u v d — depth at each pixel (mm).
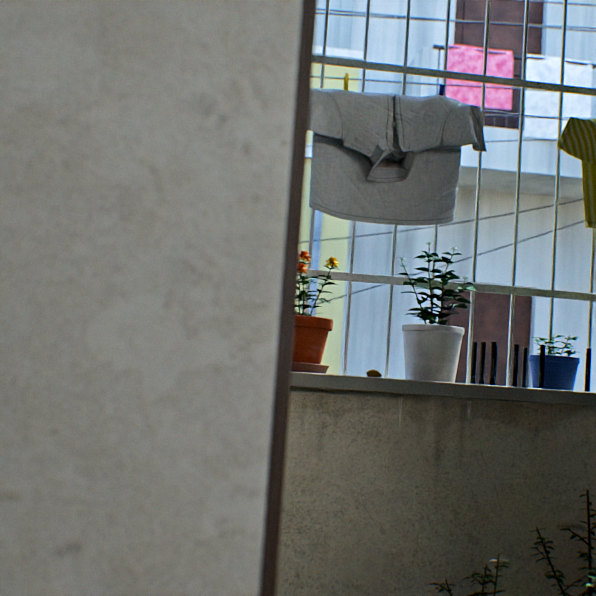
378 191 3314
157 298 1638
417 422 3455
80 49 1653
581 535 3515
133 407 1617
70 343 1610
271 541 1773
